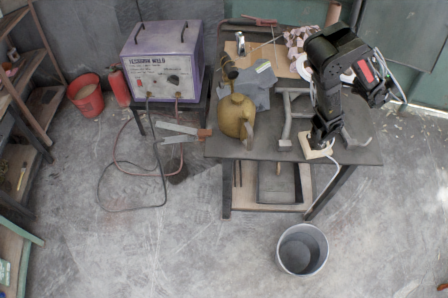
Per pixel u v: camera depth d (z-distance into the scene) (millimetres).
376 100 624
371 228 1348
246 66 1000
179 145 1706
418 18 1026
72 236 1373
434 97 1673
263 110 880
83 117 1867
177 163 1635
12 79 1352
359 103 902
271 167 1398
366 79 552
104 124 1820
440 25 986
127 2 1334
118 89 1734
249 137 704
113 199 1510
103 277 1249
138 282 1245
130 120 1830
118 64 1595
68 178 1587
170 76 1311
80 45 1603
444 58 1310
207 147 812
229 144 816
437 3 869
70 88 1731
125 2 1334
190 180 1573
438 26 1000
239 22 1122
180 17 1428
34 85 1886
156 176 1591
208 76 1611
